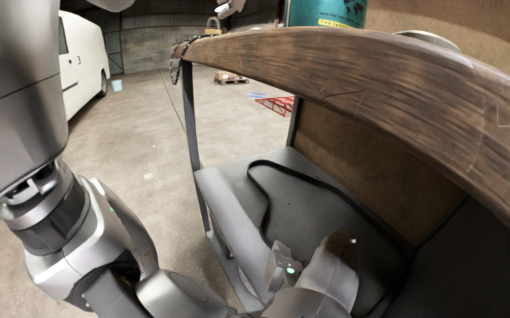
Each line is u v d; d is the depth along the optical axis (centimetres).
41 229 6.4
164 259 72.2
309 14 8.3
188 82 42.4
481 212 12.9
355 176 53.8
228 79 420.1
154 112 238.1
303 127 71.3
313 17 8.3
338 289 7.1
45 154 5.6
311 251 36.1
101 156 136.5
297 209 47.3
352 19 7.8
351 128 51.6
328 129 60.1
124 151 147.3
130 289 11.1
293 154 71.9
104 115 226.4
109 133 176.2
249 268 32.4
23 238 5.3
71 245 8.5
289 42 6.1
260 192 52.3
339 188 55.4
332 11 7.6
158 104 271.1
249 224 42.3
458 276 9.9
